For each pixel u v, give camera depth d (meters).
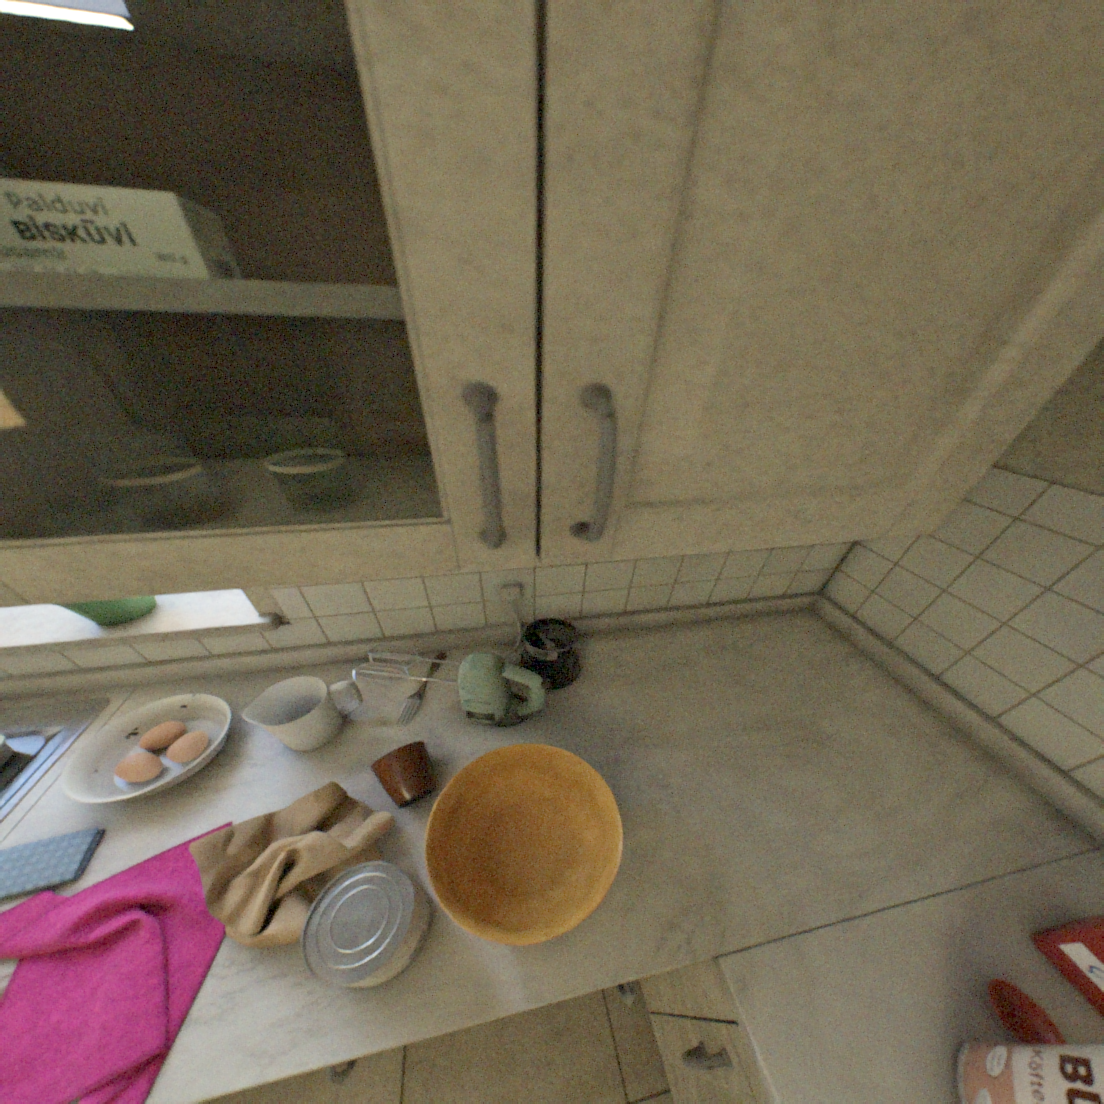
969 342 0.273
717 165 0.191
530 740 0.683
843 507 0.360
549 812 0.579
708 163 0.190
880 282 0.236
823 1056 0.393
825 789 0.623
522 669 0.640
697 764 0.654
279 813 0.565
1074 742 0.592
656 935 0.468
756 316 0.236
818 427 0.297
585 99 0.164
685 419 0.275
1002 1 0.169
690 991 0.609
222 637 0.739
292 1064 0.380
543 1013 0.901
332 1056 0.385
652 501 0.323
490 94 0.159
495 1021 0.889
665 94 0.168
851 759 0.669
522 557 0.328
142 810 0.570
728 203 0.200
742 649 0.893
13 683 0.701
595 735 0.695
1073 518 0.567
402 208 0.176
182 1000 0.412
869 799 0.612
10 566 0.252
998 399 0.310
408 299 0.201
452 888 0.466
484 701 0.646
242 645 0.762
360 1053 0.387
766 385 0.267
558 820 0.570
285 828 0.553
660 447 0.289
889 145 0.194
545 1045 0.861
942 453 0.340
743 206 0.201
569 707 0.744
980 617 0.688
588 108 0.166
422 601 0.772
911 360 0.274
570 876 0.504
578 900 0.466
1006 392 0.307
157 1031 0.389
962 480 0.365
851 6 0.162
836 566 0.953
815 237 0.214
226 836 0.500
